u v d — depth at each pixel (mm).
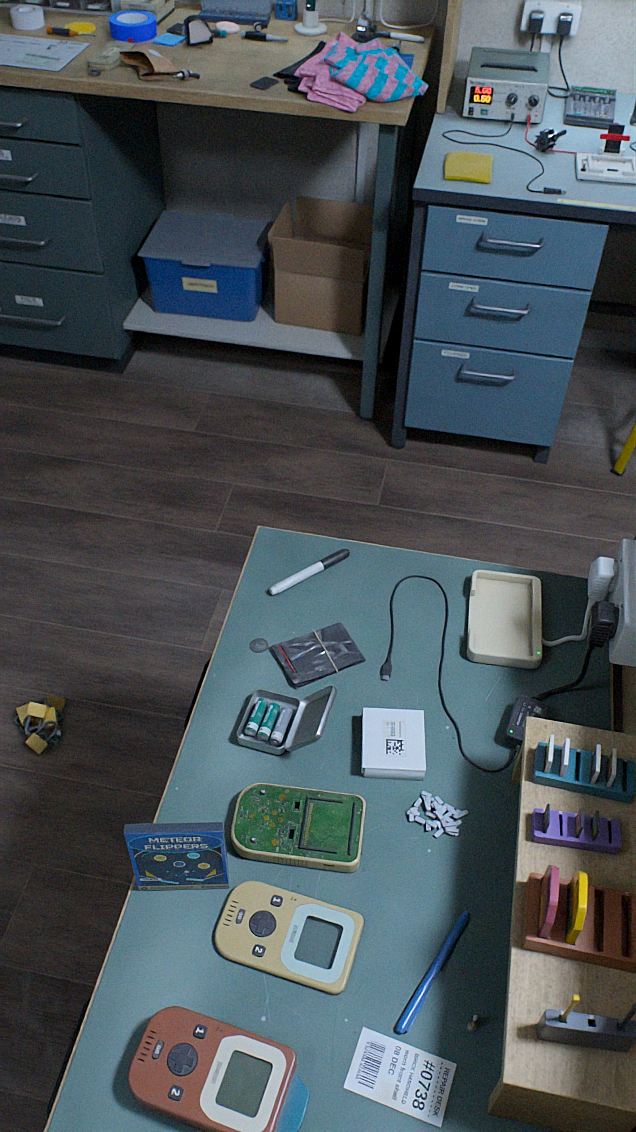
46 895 1812
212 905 1022
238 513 2538
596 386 2954
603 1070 811
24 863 1855
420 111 2694
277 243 2635
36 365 2978
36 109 2324
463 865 1058
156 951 988
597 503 2590
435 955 990
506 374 2457
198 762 1142
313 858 1039
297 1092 890
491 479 2649
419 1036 936
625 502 2594
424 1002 953
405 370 2529
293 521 2521
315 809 1080
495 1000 960
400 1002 957
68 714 2093
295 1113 878
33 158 2418
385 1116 887
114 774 1993
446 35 2291
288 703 1198
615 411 2870
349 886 1039
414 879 1046
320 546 1393
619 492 2622
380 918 1016
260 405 2859
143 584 2359
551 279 2246
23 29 2438
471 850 1071
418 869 1054
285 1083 877
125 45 2331
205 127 2852
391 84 2127
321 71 2139
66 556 2419
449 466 2684
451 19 2264
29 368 2966
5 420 2789
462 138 2324
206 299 2801
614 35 2461
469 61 2406
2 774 1988
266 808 1080
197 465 2668
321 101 2147
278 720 1167
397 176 2759
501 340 2389
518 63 2392
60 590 2340
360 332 2797
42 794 1958
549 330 2342
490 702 1209
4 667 2177
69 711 2099
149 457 2687
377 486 2621
